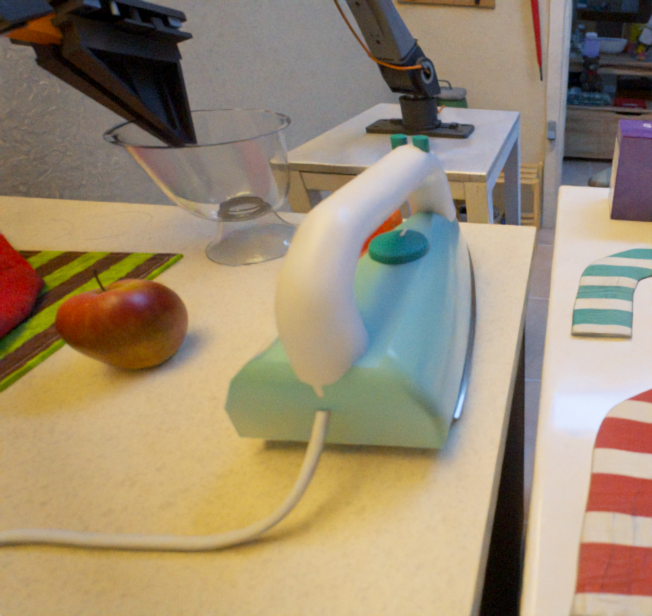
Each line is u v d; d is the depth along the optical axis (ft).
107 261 1.266
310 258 0.616
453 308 0.931
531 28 5.777
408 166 0.903
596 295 1.237
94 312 0.836
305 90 3.947
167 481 0.742
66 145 2.088
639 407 0.908
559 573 0.651
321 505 0.721
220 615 0.591
